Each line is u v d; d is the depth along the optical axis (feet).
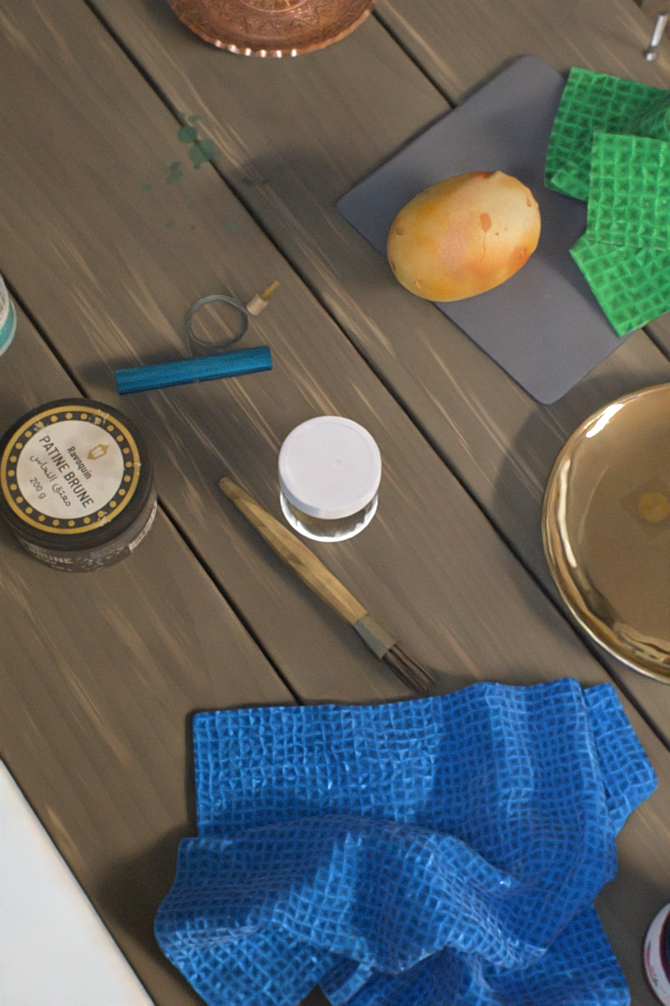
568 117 3.251
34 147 3.225
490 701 2.750
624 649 2.809
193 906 2.581
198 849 2.671
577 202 3.186
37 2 3.360
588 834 2.602
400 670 2.784
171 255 3.136
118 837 2.708
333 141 3.242
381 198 3.180
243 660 2.828
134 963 2.631
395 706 2.790
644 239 3.093
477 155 3.223
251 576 2.889
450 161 3.216
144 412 3.008
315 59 3.317
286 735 2.766
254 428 3.000
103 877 2.682
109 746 2.766
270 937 2.630
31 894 1.580
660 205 3.091
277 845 2.645
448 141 3.234
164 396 3.021
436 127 3.247
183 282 3.114
